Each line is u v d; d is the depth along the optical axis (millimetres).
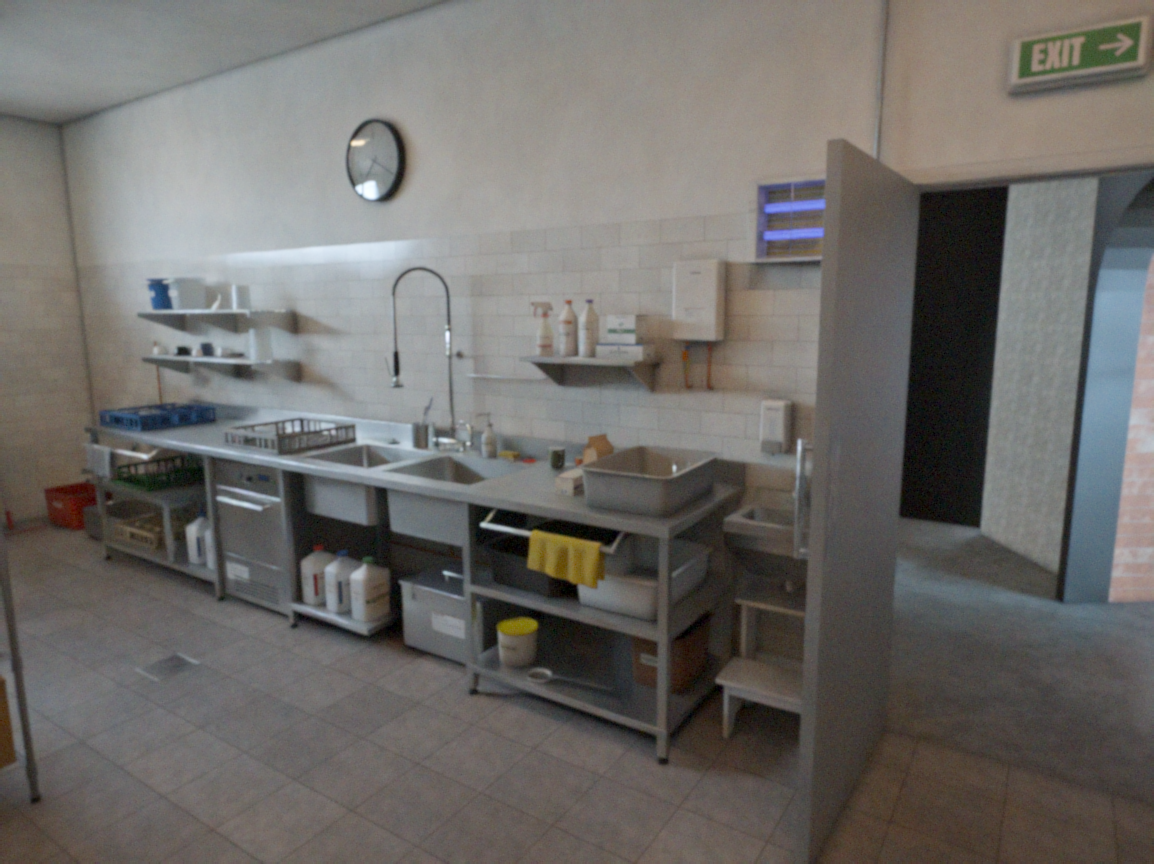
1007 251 4956
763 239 2796
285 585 3840
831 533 2012
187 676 3319
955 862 2176
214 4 3554
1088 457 3935
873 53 2561
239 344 4875
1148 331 3834
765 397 2947
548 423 3562
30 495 5824
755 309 2919
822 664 2059
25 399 5742
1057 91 2293
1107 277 3776
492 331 3674
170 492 4570
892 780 2554
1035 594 4191
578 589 2993
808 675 2041
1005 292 4984
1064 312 4407
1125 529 4008
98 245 5722
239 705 3072
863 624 2423
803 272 2797
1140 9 2159
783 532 2617
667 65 2979
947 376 5431
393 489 3353
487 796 2486
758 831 2310
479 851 2234
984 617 3886
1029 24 2309
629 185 3147
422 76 3693
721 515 3125
